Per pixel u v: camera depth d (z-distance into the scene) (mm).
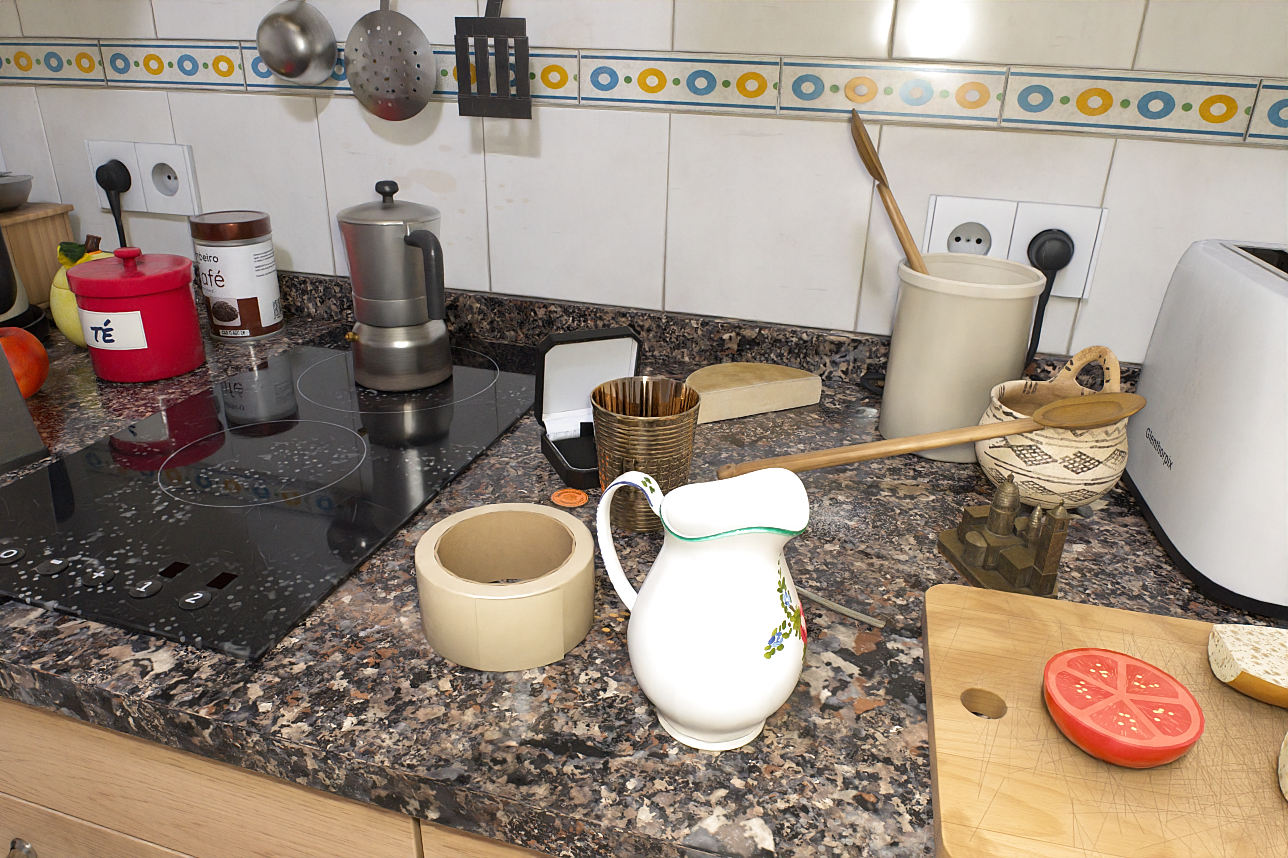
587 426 708
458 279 956
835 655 475
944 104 754
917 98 758
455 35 808
